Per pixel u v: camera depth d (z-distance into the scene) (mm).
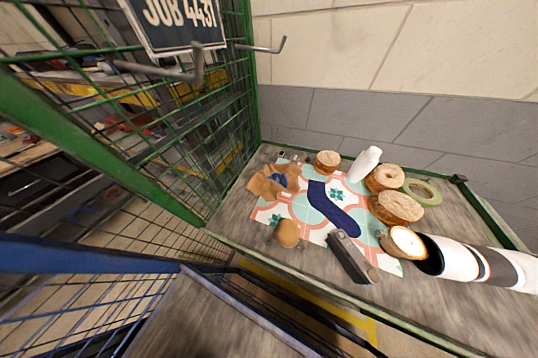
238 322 276
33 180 857
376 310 266
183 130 366
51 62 615
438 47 345
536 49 296
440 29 324
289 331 267
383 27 355
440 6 303
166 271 303
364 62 417
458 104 406
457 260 258
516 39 296
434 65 369
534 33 284
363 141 604
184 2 216
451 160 525
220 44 306
